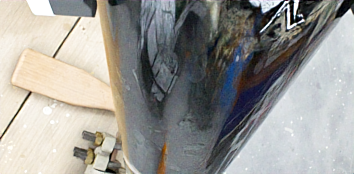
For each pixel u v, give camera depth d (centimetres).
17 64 34.5
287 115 172.5
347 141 199.1
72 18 37.9
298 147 178.4
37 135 36.9
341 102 193.5
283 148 172.8
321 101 184.8
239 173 159.4
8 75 35.1
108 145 35.8
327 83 186.1
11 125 35.7
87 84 37.7
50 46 37.0
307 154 182.4
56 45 37.3
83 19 38.5
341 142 196.3
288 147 174.6
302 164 181.0
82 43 38.6
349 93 196.6
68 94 36.8
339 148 195.8
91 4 7.6
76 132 39.0
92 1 7.7
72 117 38.7
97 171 36.0
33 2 7.4
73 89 37.0
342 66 191.5
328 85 186.7
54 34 37.1
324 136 188.3
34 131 36.7
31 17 35.8
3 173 35.5
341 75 191.7
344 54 191.6
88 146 39.8
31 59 34.7
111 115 41.0
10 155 35.7
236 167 158.2
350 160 202.0
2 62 34.8
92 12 7.8
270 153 168.5
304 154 181.2
